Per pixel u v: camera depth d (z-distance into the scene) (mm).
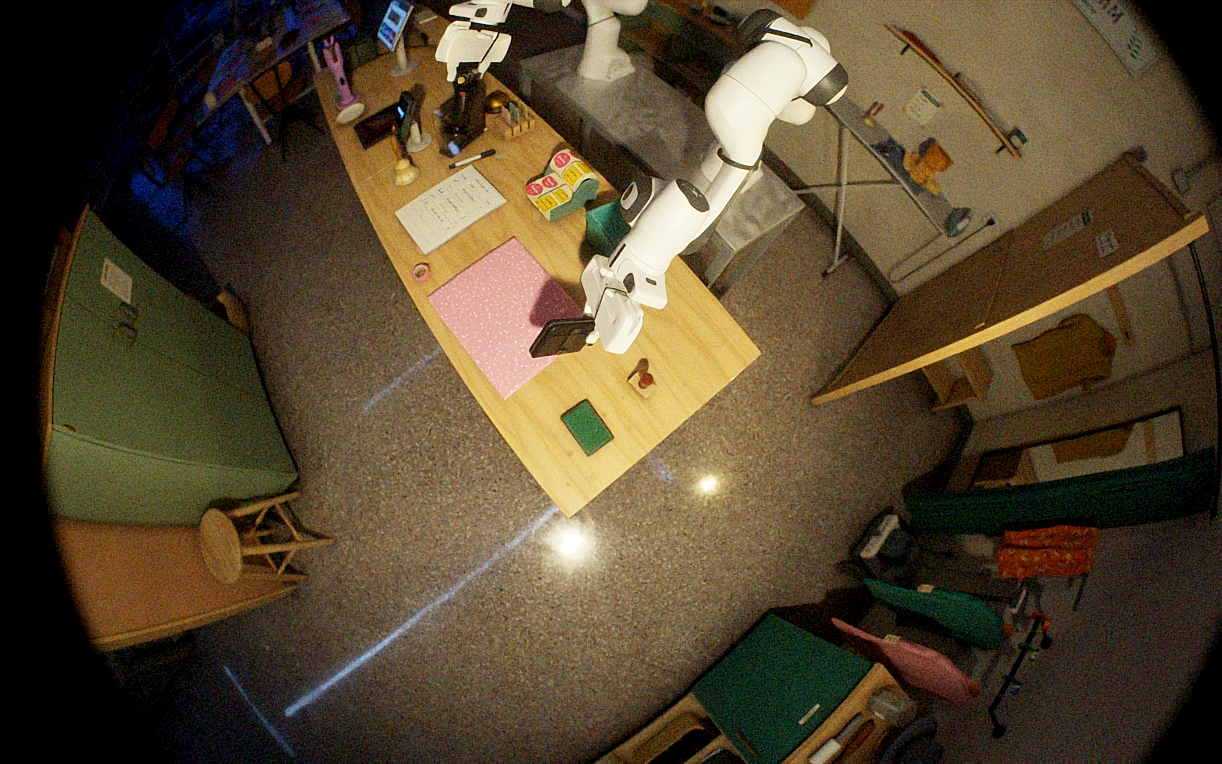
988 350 1899
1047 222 1006
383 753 1007
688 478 1763
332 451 1380
